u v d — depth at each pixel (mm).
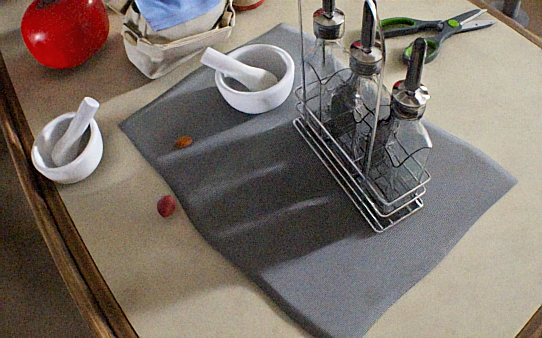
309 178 521
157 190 537
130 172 557
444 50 617
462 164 506
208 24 608
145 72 621
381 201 427
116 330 444
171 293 462
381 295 434
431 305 422
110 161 571
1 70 731
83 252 501
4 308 1256
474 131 532
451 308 417
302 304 440
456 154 515
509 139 519
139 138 584
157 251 492
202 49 649
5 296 1281
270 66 593
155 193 535
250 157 547
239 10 717
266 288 453
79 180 541
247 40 670
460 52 612
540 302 401
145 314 451
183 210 518
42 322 1222
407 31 635
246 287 458
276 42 657
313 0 712
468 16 640
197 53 667
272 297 447
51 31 597
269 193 516
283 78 538
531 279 417
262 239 484
